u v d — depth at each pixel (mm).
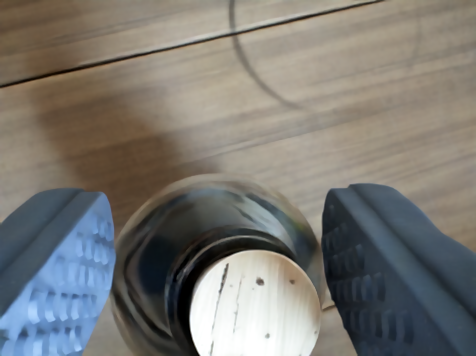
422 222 67
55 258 58
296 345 63
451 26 180
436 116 177
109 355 156
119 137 160
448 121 178
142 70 163
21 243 59
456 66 180
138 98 162
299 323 63
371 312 59
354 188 82
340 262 74
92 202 76
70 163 157
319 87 171
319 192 169
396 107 175
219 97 166
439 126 177
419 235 60
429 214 175
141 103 162
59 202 74
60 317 60
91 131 159
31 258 56
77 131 158
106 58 161
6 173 154
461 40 180
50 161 157
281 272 63
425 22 179
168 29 164
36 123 157
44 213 69
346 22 174
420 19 179
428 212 175
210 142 165
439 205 176
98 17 161
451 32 180
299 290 63
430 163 176
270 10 170
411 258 55
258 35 169
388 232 63
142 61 163
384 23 176
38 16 158
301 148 169
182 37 165
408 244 59
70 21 160
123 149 160
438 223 175
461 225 176
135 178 160
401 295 51
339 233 74
